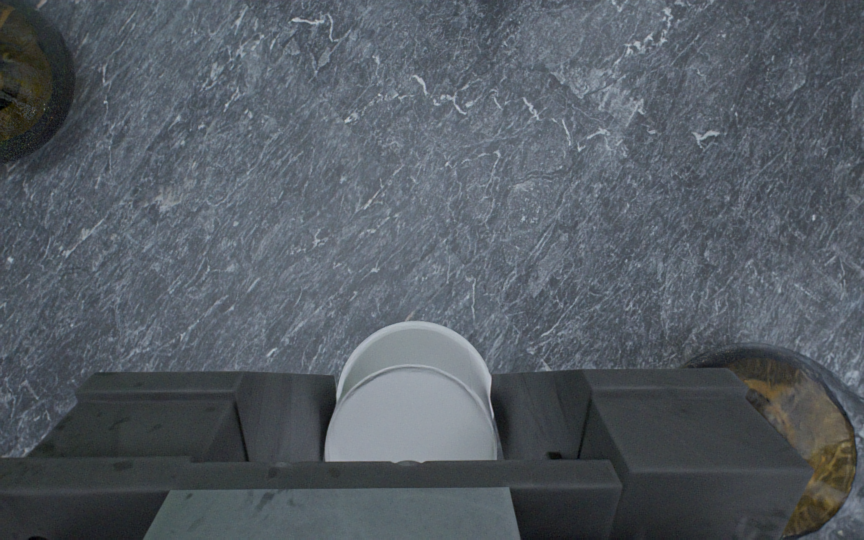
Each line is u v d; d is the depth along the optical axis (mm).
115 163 220
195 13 225
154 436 65
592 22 221
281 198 217
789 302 209
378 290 213
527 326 210
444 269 213
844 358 207
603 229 213
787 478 61
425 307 212
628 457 62
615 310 210
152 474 55
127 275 216
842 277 209
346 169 217
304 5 224
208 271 215
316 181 217
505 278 212
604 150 216
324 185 217
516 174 216
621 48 219
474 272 213
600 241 213
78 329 214
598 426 70
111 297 215
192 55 223
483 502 52
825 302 209
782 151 214
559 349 209
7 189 220
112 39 224
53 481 54
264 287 214
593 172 215
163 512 51
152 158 220
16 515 55
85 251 217
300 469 56
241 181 218
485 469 56
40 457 58
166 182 219
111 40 224
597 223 213
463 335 211
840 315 208
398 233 215
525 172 216
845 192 212
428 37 222
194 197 218
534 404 105
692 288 210
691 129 216
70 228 218
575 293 211
